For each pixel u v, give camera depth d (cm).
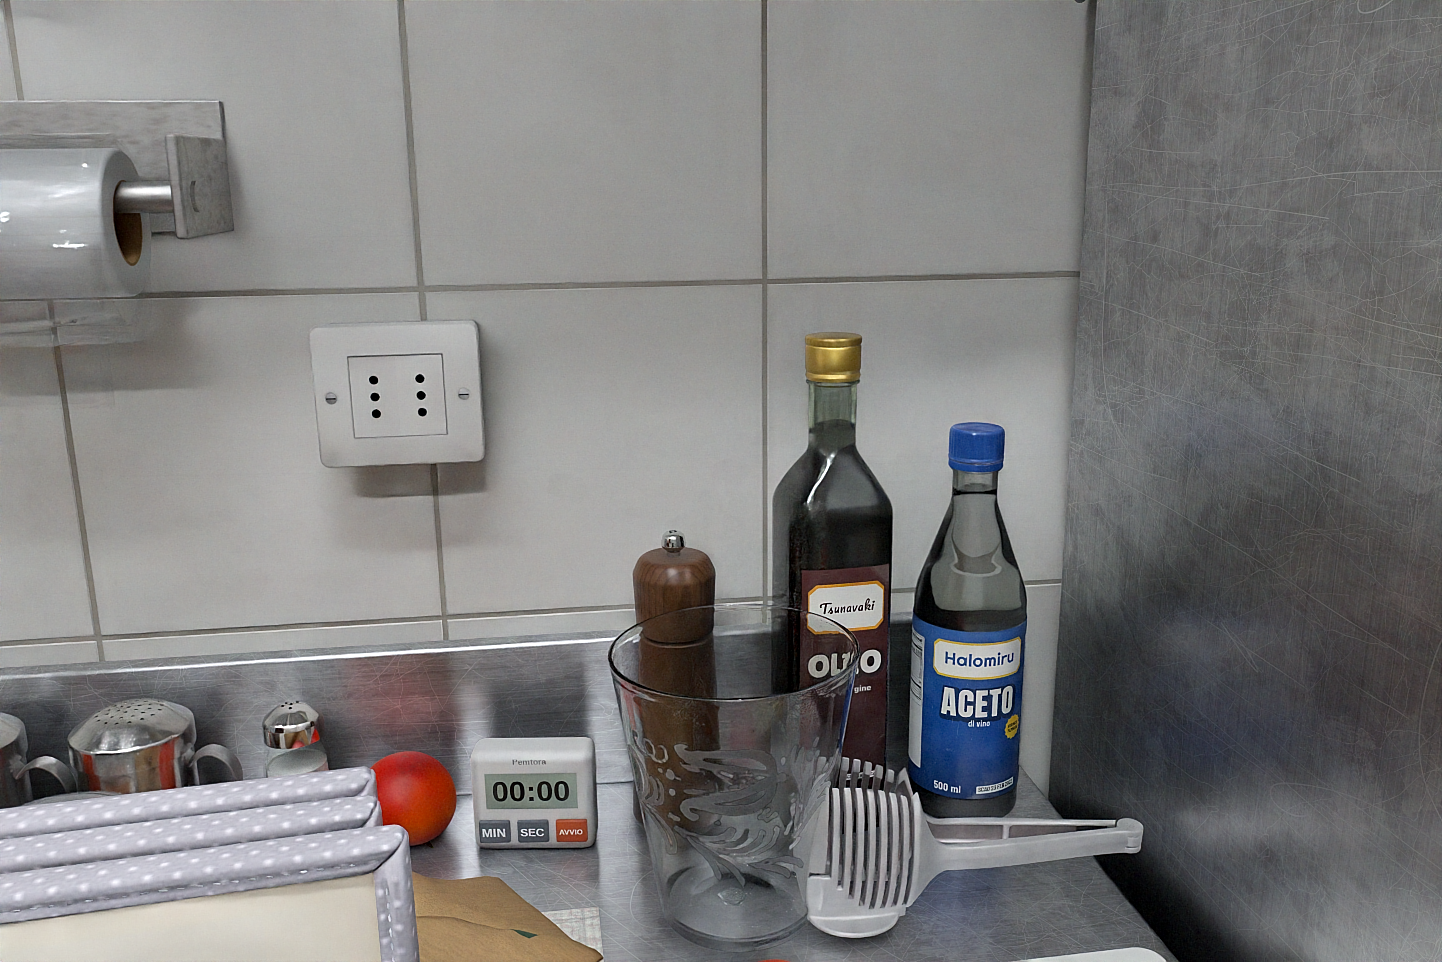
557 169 69.3
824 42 69.8
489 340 71.1
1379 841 47.5
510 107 68.1
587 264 70.8
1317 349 50.0
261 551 72.1
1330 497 49.5
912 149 72.0
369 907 33.2
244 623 73.0
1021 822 64.3
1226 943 59.0
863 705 68.7
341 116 67.0
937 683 70.1
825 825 59.6
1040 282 75.1
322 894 32.8
